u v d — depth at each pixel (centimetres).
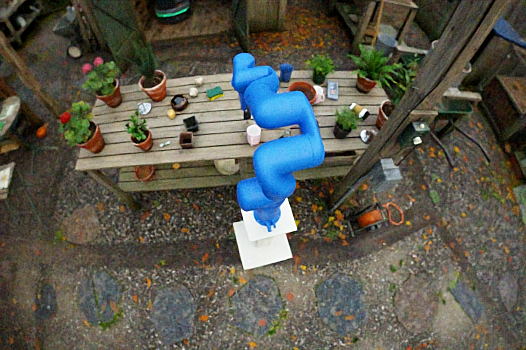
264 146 55.2
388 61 218.0
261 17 277.9
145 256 167.8
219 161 171.4
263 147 55.1
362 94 142.3
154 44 285.3
